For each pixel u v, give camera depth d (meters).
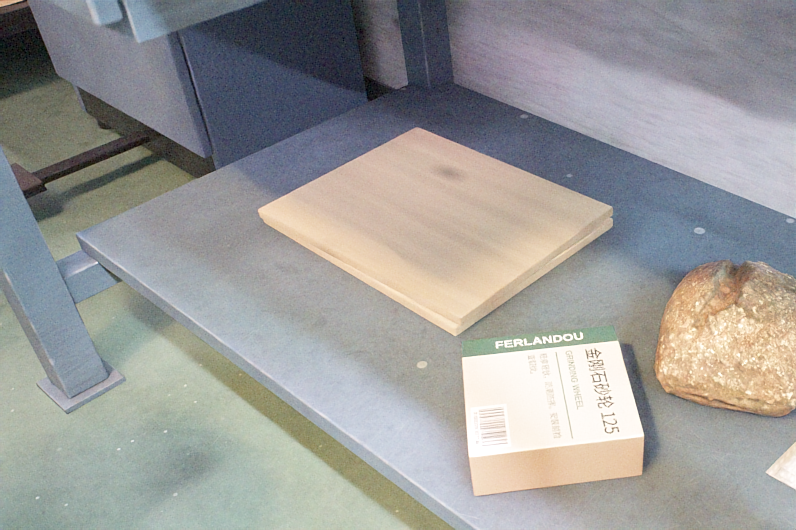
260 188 1.117
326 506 0.963
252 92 1.343
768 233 1.037
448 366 0.864
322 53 1.411
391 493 0.976
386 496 0.973
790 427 0.801
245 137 1.364
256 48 1.319
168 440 1.037
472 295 0.911
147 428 1.052
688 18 1.070
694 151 1.166
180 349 1.159
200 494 0.976
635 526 0.718
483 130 1.231
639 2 1.104
